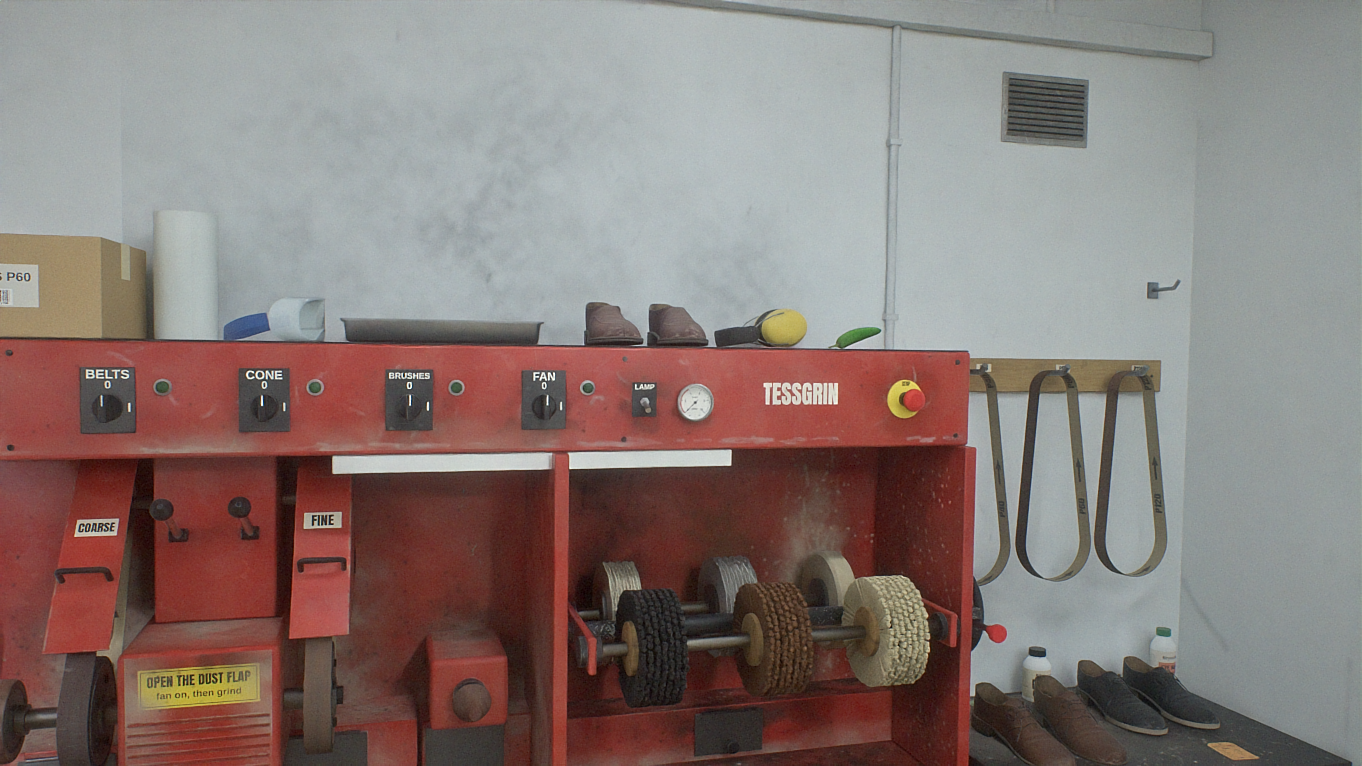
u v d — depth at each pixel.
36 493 1.835
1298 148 2.331
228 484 1.738
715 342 2.167
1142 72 2.566
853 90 2.349
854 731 2.205
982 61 2.439
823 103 2.330
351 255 2.060
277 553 1.778
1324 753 2.166
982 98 2.443
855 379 1.914
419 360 1.690
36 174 1.898
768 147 2.298
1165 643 2.552
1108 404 2.513
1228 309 2.523
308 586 1.683
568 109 2.168
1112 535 2.607
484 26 2.112
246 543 1.750
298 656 1.973
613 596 1.942
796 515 2.251
